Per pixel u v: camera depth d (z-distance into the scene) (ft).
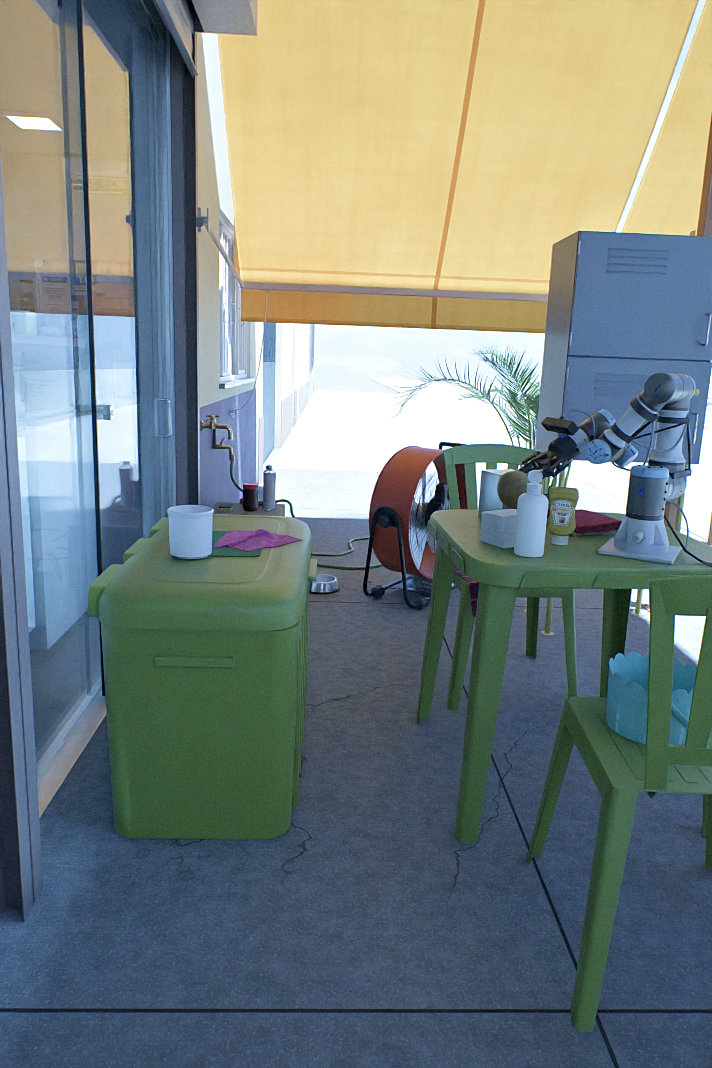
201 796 5.981
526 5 11.629
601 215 14.446
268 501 14.072
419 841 6.163
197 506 6.712
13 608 4.803
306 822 6.359
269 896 5.467
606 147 13.362
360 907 5.391
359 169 13.695
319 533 17.037
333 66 12.293
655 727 4.182
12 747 4.859
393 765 7.314
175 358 11.049
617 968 4.927
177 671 5.728
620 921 5.350
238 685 5.772
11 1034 4.288
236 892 5.495
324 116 12.925
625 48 12.098
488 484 7.213
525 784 7.067
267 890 5.528
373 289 15.896
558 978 4.828
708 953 5.084
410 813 6.542
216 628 5.610
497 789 6.966
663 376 5.947
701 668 3.992
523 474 6.581
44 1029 4.327
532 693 9.056
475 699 5.973
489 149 13.393
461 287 15.976
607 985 4.788
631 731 4.903
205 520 6.446
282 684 5.811
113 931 5.080
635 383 10.226
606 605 8.140
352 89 12.575
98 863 5.751
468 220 14.558
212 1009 4.502
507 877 5.767
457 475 13.098
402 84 12.514
